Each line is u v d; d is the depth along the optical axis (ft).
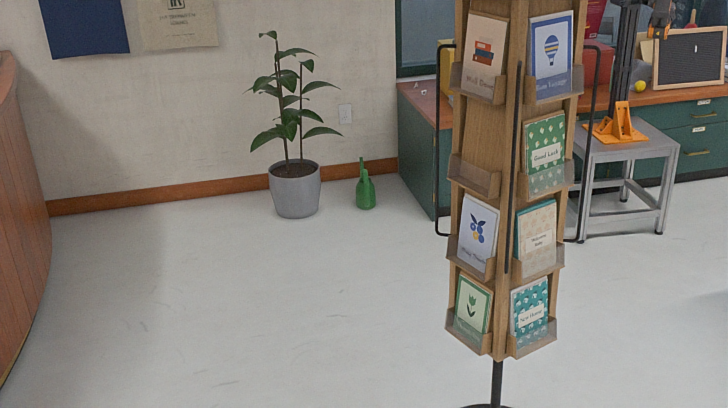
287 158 11.965
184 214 12.551
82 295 10.324
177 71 12.058
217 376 8.616
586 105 11.583
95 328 9.585
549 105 5.505
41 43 11.368
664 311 9.489
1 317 8.284
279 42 12.247
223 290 10.315
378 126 13.364
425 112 11.546
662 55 12.013
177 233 11.926
